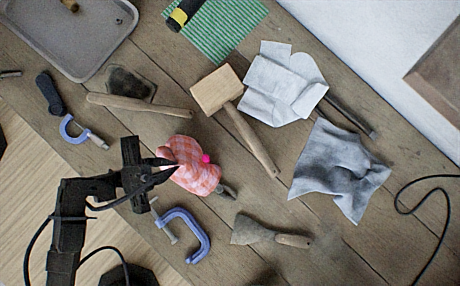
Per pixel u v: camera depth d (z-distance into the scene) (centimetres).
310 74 79.6
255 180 77.7
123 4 78.2
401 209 77.2
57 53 80.0
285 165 78.0
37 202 94.5
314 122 79.0
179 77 79.7
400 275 76.0
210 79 73.3
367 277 76.0
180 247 76.5
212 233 76.7
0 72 78.4
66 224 47.7
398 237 76.7
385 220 77.0
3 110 96.7
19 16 80.7
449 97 27.6
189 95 80.7
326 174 77.1
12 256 93.3
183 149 69.8
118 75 79.6
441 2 47.3
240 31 80.5
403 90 71.1
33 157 95.6
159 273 93.0
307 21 78.4
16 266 93.1
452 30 28.1
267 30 80.7
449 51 27.9
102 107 79.1
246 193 77.5
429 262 75.8
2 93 79.3
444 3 47.0
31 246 51.3
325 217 77.1
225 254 76.4
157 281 92.8
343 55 78.3
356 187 77.3
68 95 79.3
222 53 80.1
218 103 72.9
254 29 80.7
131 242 93.7
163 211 77.1
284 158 78.2
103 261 93.2
